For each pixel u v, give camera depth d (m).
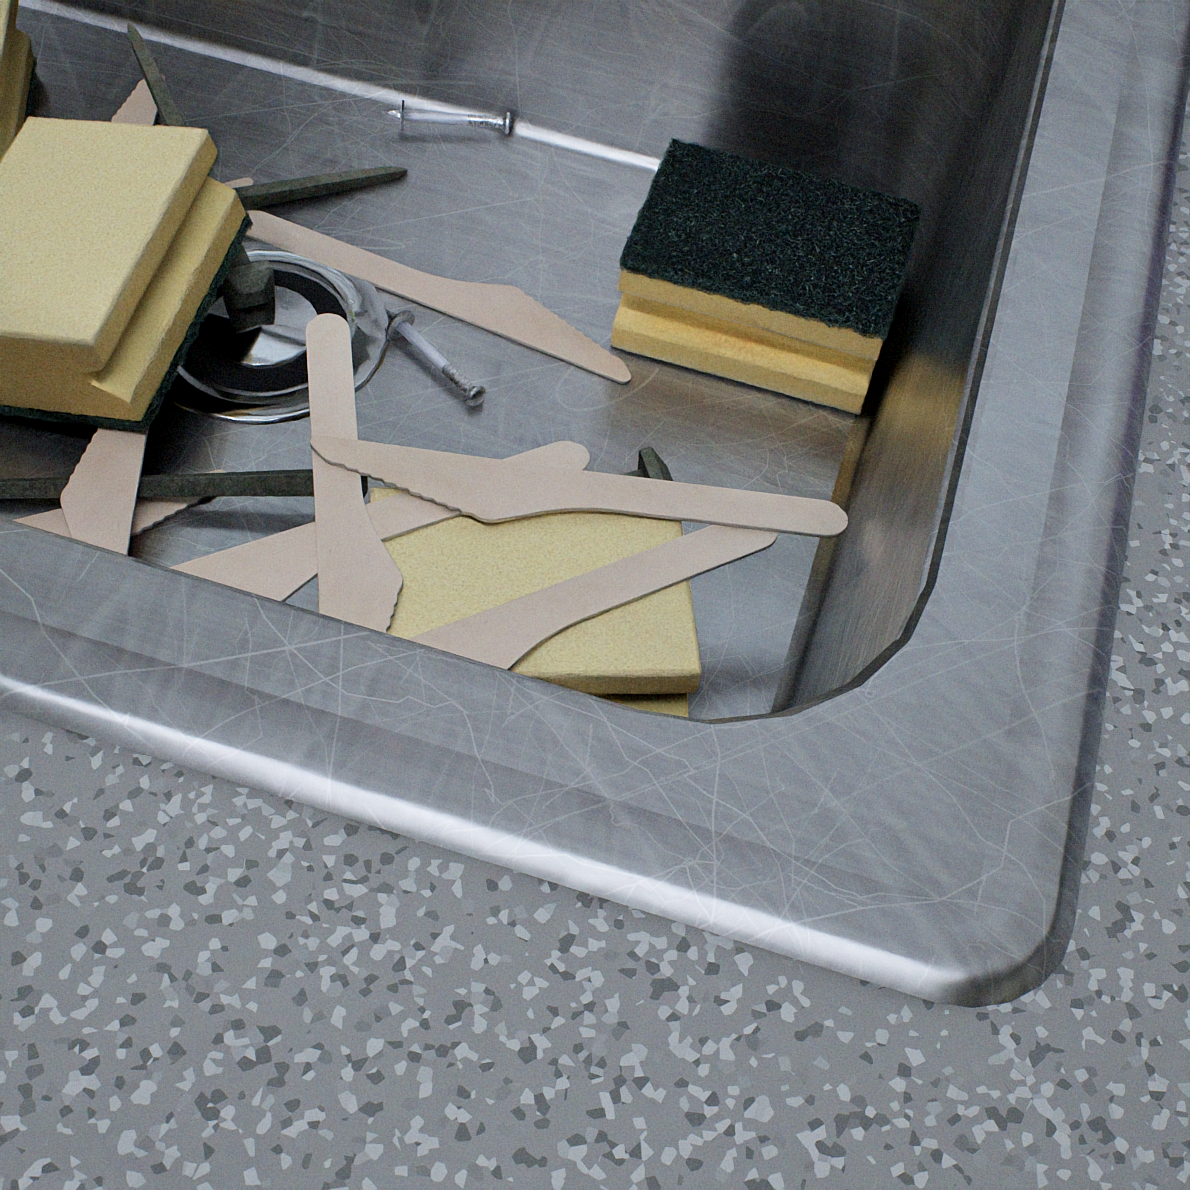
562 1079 0.266
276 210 0.628
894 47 0.596
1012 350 0.372
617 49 0.630
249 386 0.573
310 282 0.606
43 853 0.281
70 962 0.270
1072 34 0.447
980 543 0.338
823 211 0.587
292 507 0.544
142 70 0.637
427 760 0.295
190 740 0.293
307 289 0.604
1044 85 0.433
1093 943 0.289
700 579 0.542
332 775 0.291
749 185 0.592
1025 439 0.356
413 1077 0.264
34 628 0.304
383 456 0.496
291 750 0.293
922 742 0.308
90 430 0.556
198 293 0.550
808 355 0.585
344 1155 0.256
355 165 0.647
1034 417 0.360
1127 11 0.455
